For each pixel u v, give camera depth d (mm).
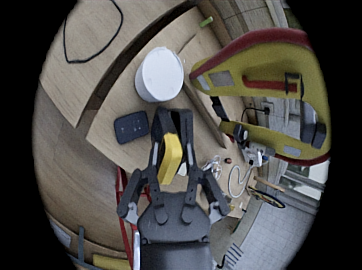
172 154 154
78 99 182
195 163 157
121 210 94
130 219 97
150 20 248
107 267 639
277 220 1286
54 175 539
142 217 97
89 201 850
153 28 505
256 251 1248
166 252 59
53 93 122
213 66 238
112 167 1011
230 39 379
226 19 322
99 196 932
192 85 358
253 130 320
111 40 198
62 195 602
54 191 517
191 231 92
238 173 755
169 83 236
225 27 347
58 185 572
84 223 784
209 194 132
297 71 91
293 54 80
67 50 122
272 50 112
